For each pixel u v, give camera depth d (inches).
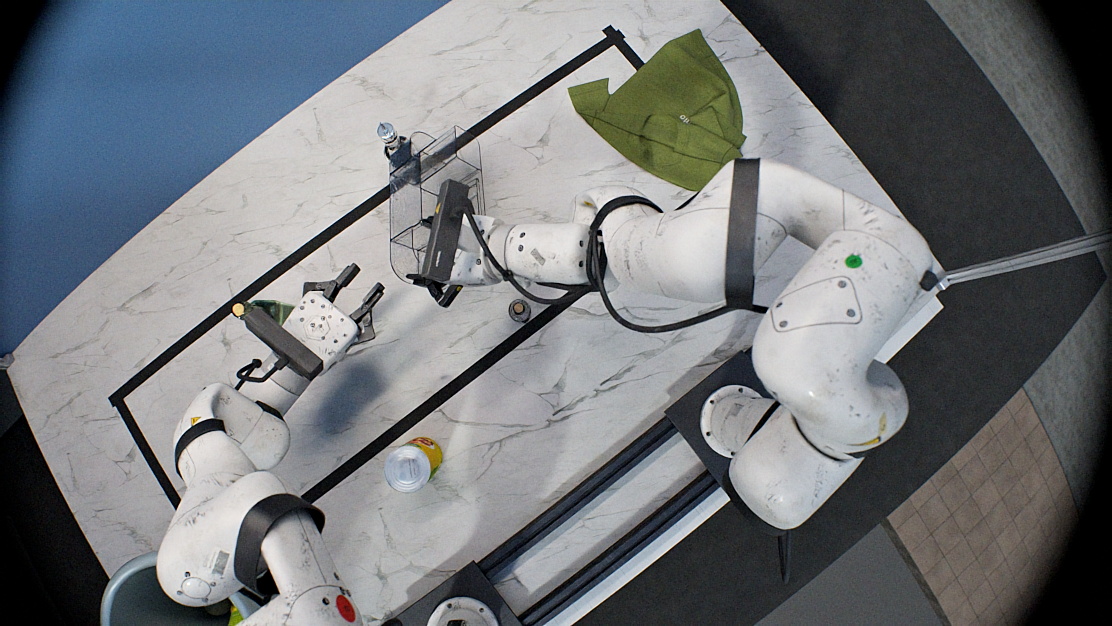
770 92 38.93
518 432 35.81
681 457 35.58
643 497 35.25
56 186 28.45
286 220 37.72
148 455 35.54
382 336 36.64
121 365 36.38
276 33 31.51
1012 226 68.98
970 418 65.57
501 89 38.94
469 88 38.96
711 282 16.13
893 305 13.80
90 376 36.27
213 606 31.43
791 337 13.87
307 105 38.85
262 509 16.40
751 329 36.66
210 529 16.10
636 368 36.34
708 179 37.49
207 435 21.69
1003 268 31.05
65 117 25.27
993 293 67.73
